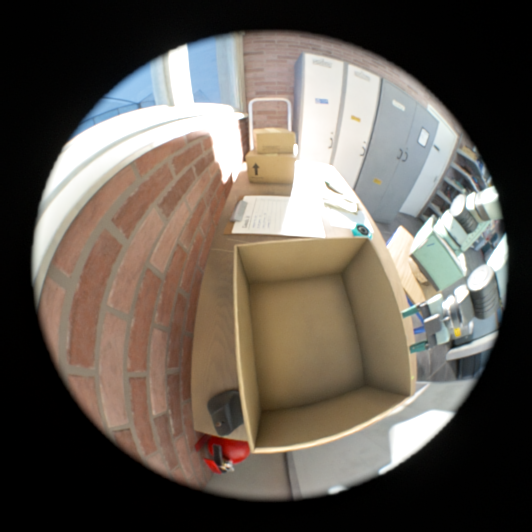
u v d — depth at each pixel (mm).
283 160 491
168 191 258
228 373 237
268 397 207
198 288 441
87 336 61
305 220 452
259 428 121
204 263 490
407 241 554
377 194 1270
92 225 85
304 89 476
